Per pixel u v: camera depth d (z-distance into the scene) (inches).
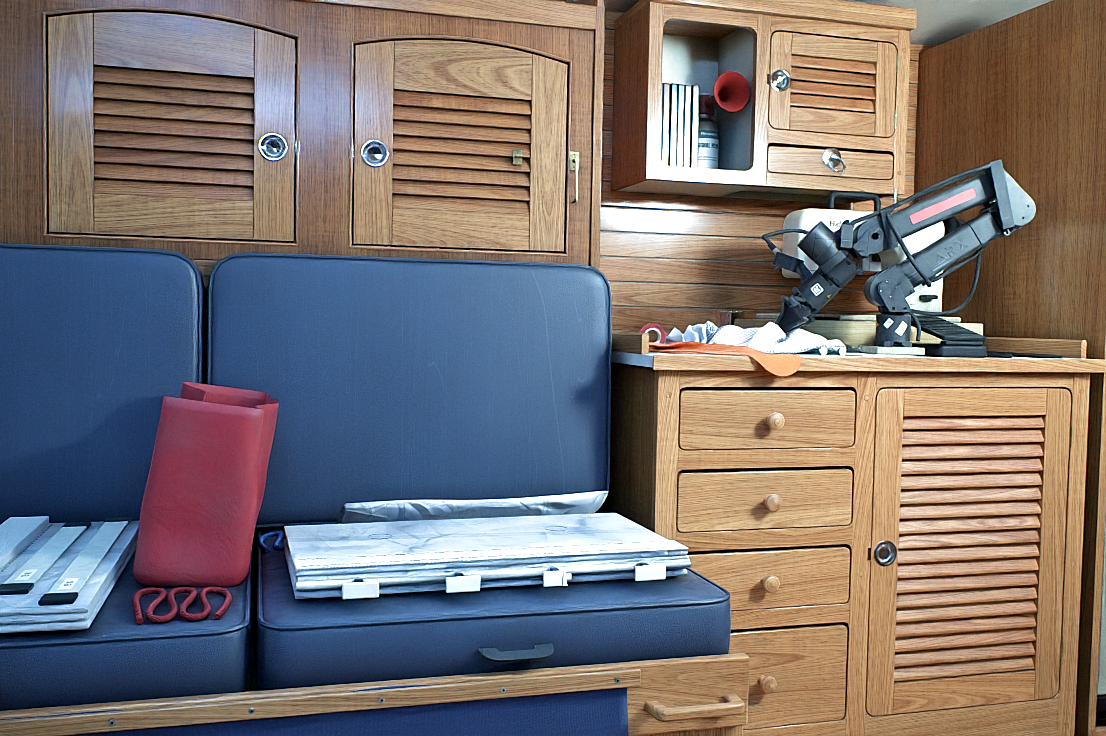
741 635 69.95
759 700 70.58
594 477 70.46
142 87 65.39
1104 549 80.52
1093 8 78.42
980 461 75.13
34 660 42.70
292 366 64.58
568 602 49.86
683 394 67.87
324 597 48.86
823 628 71.69
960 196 73.82
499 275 68.32
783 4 84.85
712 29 89.84
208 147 66.45
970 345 75.06
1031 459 76.41
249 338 63.93
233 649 45.19
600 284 70.32
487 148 71.57
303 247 68.27
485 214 71.57
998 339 86.82
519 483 68.89
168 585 50.63
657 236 92.76
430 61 69.98
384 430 66.22
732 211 94.68
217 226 66.72
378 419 66.08
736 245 94.96
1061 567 77.09
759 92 85.41
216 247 66.75
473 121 71.11
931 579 74.48
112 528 57.43
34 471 60.59
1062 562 77.09
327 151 68.38
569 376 69.78
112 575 49.96
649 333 91.68
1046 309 82.92
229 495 51.08
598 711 48.68
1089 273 78.66
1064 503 76.87
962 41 93.00
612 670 48.90
